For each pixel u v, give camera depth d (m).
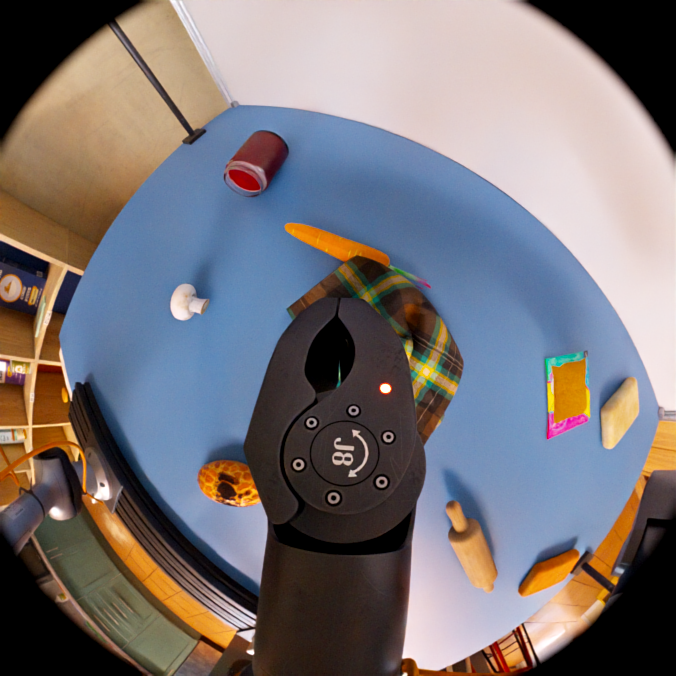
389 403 0.080
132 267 0.325
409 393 0.083
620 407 0.147
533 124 0.123
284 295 0.267
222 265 0.288
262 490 0.060
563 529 0.150
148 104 0.395
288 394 0.085
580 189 0.138
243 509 0.230
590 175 0.109
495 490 0.195
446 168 0.273
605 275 0.183
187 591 0.171
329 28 0.124
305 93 0.293
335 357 0.148
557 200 0.184
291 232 0.255
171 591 0.801
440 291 0.245
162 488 0.247
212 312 0.278
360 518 0.062
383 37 0.119
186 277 0.295
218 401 0.257
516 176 0.213
